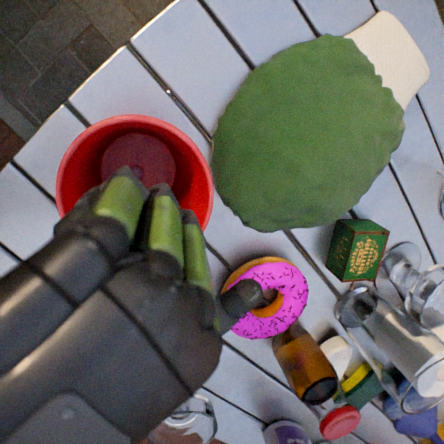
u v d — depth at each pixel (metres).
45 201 0.283
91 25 0.826
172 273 0.092
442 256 0.442
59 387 0.069
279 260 0.342
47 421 0.066
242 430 0.471
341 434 0.297
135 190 0.109
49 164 0.273
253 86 0.273
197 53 0.271
